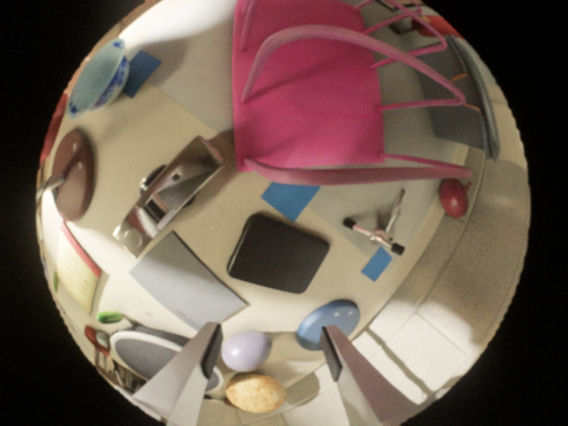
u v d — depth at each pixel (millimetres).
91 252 168
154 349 182
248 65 163
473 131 178
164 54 145
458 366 113
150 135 169
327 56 180
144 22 109
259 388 242
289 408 306
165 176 129
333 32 54
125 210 178
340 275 281
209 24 147
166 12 116
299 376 342
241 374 291
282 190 223
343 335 76
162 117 168
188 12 130
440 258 311
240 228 222
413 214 299
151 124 166
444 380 114
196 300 224
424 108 257
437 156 290
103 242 174
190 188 137
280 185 221
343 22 170
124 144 161
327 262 267
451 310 226
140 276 196
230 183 207
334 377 56
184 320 226
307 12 156
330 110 197
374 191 260
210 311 233
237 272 221
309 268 247
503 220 194
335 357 62
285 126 189
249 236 214
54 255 131
